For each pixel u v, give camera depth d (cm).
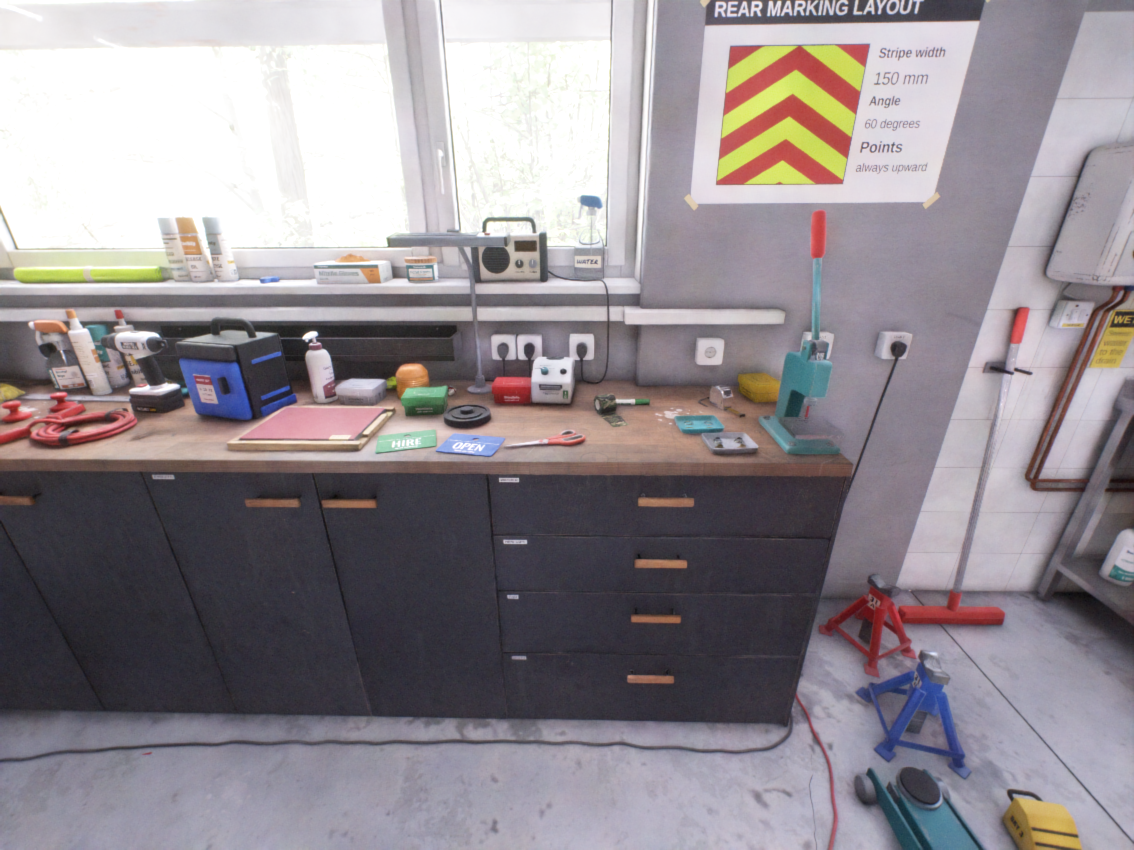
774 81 132.4
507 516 123.5
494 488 120.3
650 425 135.2
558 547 126.9
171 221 163.0
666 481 118.4
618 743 146.5
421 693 149.8
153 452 121.2
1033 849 117.6
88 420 138.9
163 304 166.6
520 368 172.5
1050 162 143.7
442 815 129.7
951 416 169.5
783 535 123.7
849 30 127.7
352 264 160.5
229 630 141.3
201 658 146.1
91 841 124.7
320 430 127.6
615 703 149.5
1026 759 142.2
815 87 132.7
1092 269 139.7
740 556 126.6
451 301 163.9
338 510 124.0
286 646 143.3
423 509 123.3
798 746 146.1
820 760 142.3
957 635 184.5
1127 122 139.3
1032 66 129.8
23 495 124.5
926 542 197.3
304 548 129.0
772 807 131.0
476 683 147.5
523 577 131.1
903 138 136.9
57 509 126.0
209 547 129.6
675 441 125.4
